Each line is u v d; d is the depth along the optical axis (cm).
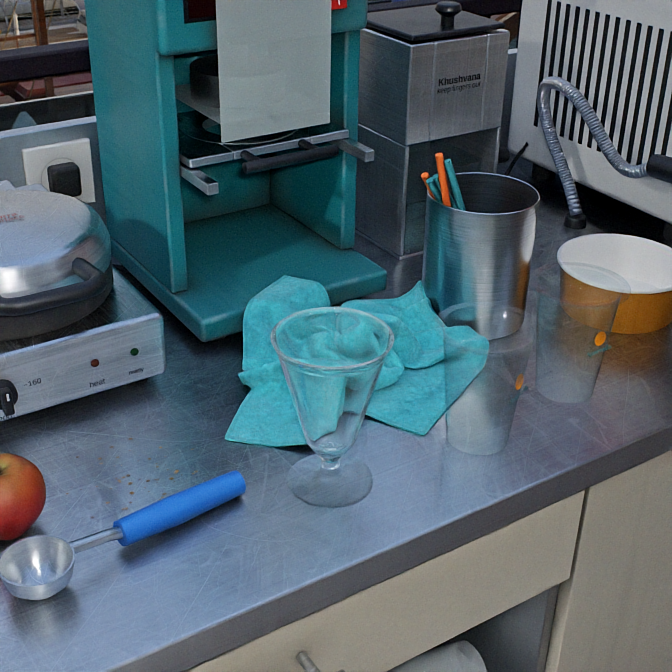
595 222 139.3
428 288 110.8
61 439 93.2
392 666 94.3
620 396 101.0
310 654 86.7
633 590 114.4
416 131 120.0
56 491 86.6
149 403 98.6
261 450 92.2
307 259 118.2
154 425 95.4
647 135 130.0
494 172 130.0
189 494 82.5
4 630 72.7
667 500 109.6
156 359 98.8
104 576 77.7
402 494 87.0
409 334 104.0
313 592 78.2
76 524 82.9
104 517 83.8
